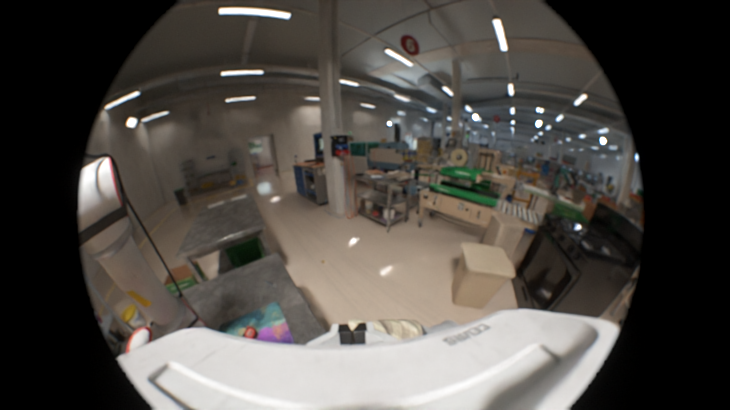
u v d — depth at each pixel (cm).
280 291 60.7
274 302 55.1
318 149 382.7
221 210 139.3
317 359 5.0
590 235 56.4
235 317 46.4
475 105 958.7
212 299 51.6
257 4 124.6
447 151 295.6
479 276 102.1
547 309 64.4
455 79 513.5
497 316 6.1
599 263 34.7
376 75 734.6
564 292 54.5
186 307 26.7
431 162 331.1
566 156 1353.3
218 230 99.8
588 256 41.3
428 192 227.8
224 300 52.5
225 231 98.4
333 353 5.5
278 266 75.0
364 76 749.3
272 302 55.3
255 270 71.4
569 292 51.4
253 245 153.8
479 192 206.6
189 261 77.0
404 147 409.6
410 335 16.3
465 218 193.8
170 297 21.8
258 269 72.2
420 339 6.0
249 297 56.1
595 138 483.0
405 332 16.1
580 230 65.2
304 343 41.6
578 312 46.6
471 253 115.9
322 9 151.0
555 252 74.4
